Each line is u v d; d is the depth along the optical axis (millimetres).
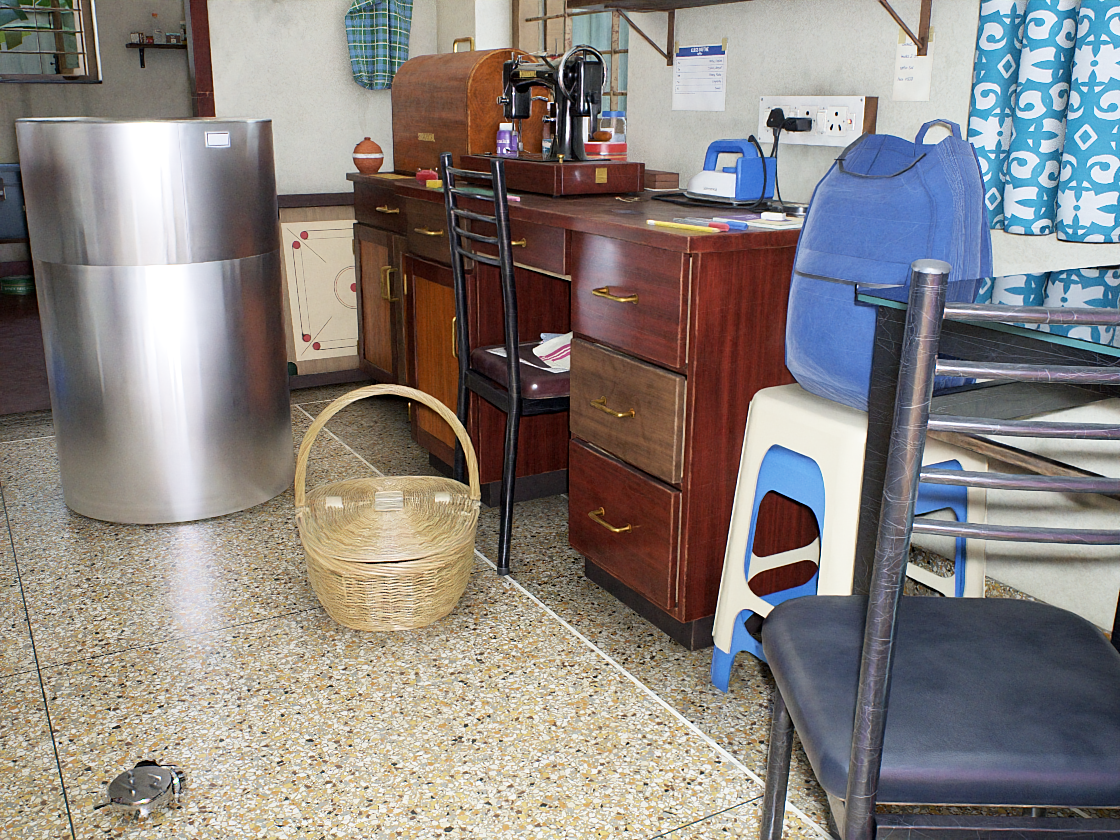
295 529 2509
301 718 1740
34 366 4021
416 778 1588
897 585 821
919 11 1974
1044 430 760
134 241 2335
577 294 2046
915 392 761
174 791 1524
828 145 2167
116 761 1620
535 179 2403
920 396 762
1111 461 1762
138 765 1568
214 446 2524
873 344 1530
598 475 2070
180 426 2473
